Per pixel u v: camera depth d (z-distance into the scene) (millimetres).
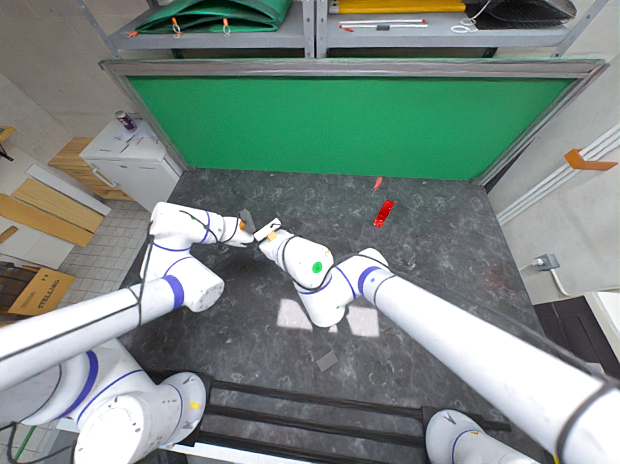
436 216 1108
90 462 466
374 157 1151
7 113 1506
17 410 412
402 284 407
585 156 1055
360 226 1098
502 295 895
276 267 1004
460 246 1017
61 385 478
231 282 976
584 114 1143
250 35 795
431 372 771
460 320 292
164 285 464
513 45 720
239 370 800
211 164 1340
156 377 783
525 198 1454
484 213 1105
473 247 1011
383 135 1028
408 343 821
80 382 501
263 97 927
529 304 872
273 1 812
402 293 385
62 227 1766
